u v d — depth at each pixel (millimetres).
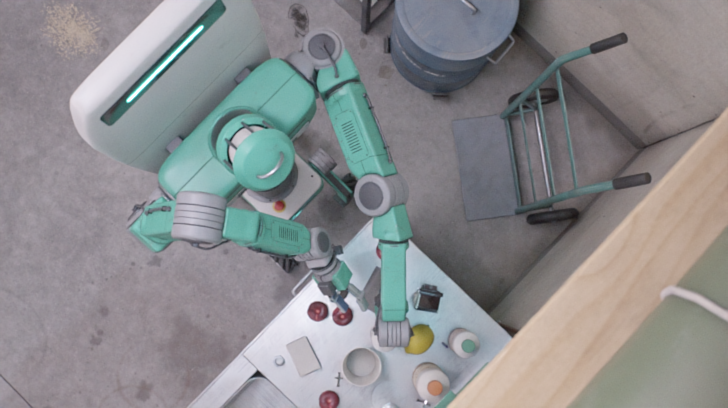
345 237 3401
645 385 796
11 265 3379
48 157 3409
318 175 3015
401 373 2477
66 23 3445
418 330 2423
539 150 3431
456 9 2774
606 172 3428
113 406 3348
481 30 2771
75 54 3437
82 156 3410
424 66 2996
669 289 855
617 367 837
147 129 1837
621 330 953
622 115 3261
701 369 776
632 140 3397
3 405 3343
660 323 835
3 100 3422
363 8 3130
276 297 3383
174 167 1955
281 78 1971
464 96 3442
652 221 961
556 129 3437
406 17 2770
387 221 2009
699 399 766
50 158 3409
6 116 3418
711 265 839
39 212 3394
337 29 3454
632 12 2543
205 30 1699
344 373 2369
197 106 1964
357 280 2493
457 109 3438
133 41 1600
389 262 2018
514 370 949
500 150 3423
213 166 1956
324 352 2479
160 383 3356
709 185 964
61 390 3350
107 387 3352
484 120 3430
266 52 2057
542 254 3363
